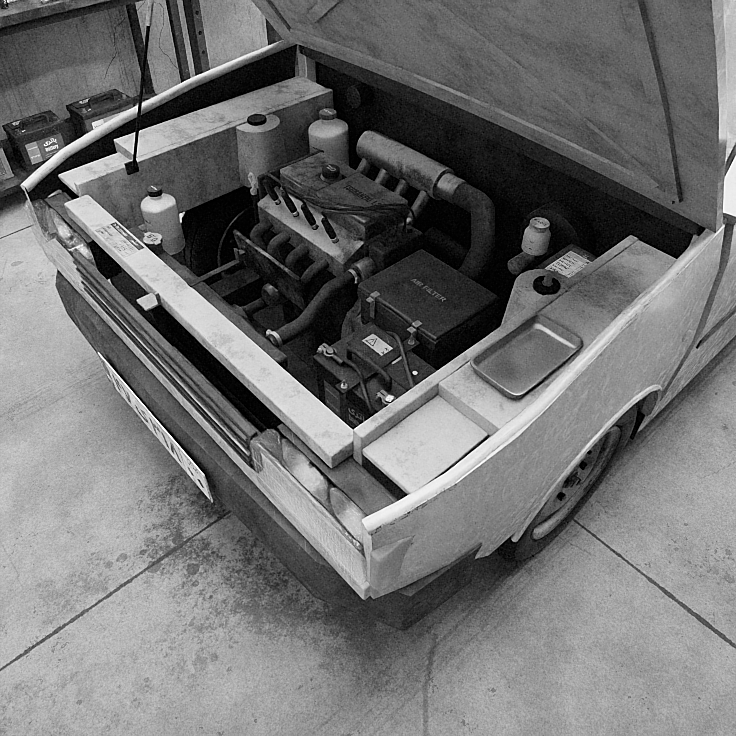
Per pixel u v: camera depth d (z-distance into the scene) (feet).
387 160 6.300
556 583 5.804
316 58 6.938
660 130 3.711
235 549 6.035
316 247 5.720
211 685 5.185
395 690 5.166
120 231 5.317
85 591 5.732
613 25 3.151
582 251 5.383
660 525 6.211
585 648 5.395
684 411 7.217
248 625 5.534
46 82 10.801
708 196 4.040
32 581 5.790
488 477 3.633
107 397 7.344
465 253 6.532
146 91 11.901
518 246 6.322
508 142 5.570
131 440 6.919
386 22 5.056
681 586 5.773
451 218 6.848
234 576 5.847
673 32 2.869
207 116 6.547
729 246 4.696
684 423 7.096
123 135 6.356
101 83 11.446
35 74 10.612
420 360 4.644
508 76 4.526
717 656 5.333
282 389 4.102
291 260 5.781
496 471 3.647
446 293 5.096
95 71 11.258
